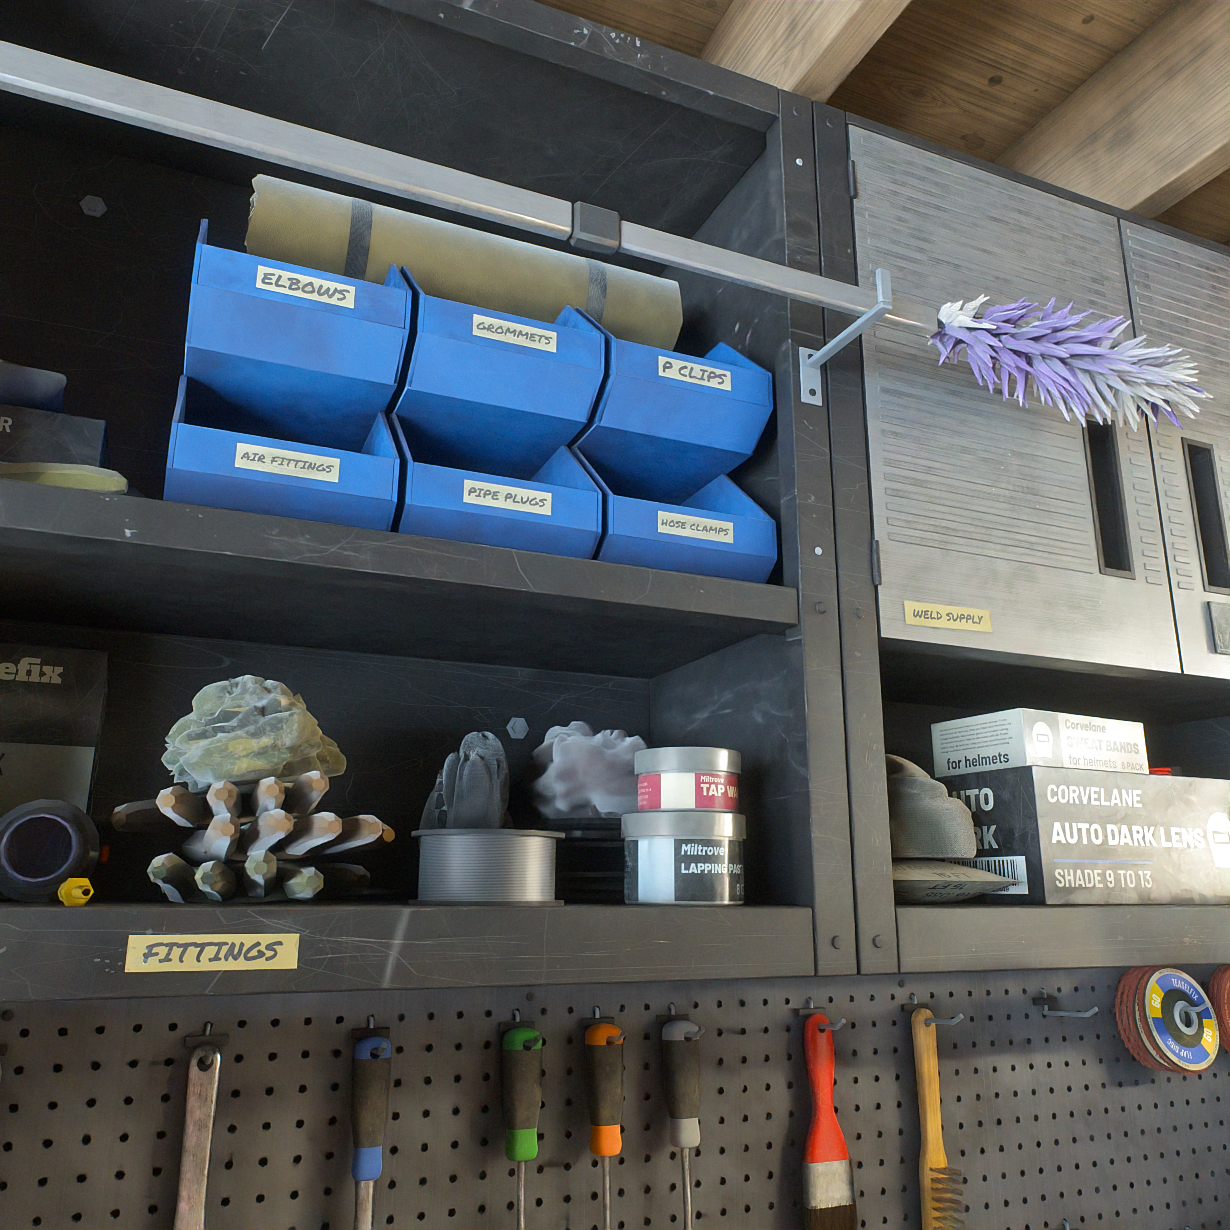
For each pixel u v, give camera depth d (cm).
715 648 88.8
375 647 89.3
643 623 80.6
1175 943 81.2
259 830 62.1
